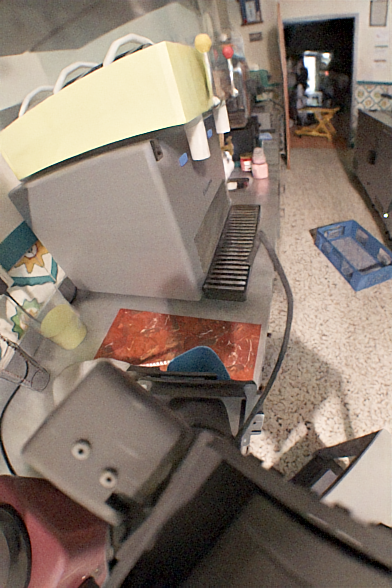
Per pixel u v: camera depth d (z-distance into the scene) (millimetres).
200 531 64
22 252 516
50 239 491
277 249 1914
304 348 1304
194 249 456
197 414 153
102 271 535
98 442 74
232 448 69
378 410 955
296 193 2475
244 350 435
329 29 4591
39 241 561
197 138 319
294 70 3606
